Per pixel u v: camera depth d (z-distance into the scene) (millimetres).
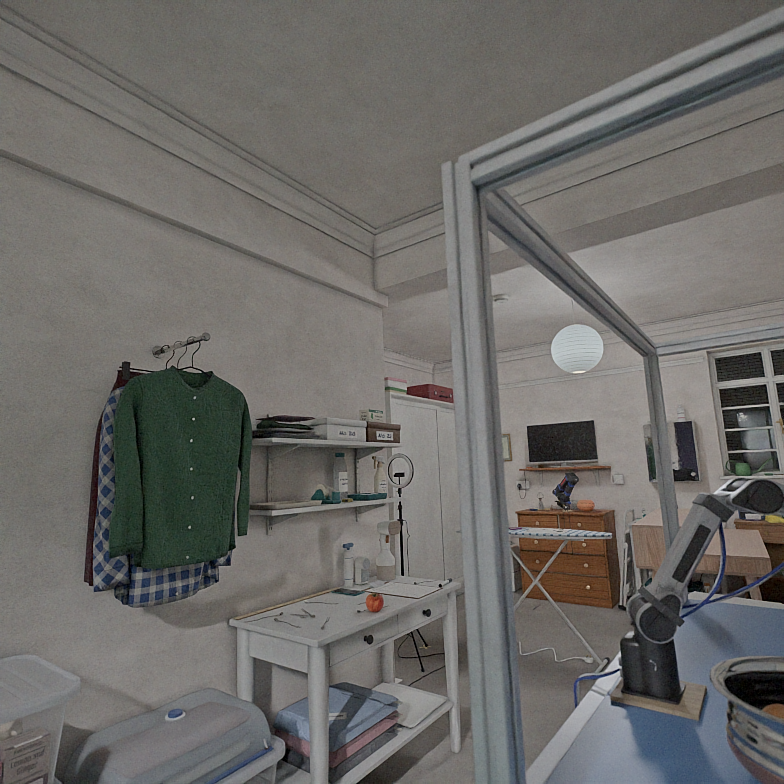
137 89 1770
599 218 2193
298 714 1940
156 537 1517
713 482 4550
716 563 2966
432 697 2365
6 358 1477
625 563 4502
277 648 1830
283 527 2234
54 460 1544
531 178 2363
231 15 1510
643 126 510
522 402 5742
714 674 690
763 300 4367
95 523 1493
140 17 1506
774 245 3256
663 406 1574
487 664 527
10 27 1502
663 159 2061
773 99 1841
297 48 1634
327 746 1674
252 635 1920
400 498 2613
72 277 1652
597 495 5140
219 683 1893
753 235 3101
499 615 517
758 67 438
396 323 4679
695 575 4555
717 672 698
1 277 1492
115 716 1593
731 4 1529
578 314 4590
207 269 2081
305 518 2346
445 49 1657
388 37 1604
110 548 1423
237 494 2062
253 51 1640
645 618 856
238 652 1934
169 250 1950
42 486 1510
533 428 5460
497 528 538
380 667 2640
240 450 1825
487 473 541
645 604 871
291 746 1887
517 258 2563
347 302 2799
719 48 448
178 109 1885
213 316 2076
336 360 2663
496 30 1592
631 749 711
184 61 1670
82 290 1673
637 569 4473
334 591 2326
